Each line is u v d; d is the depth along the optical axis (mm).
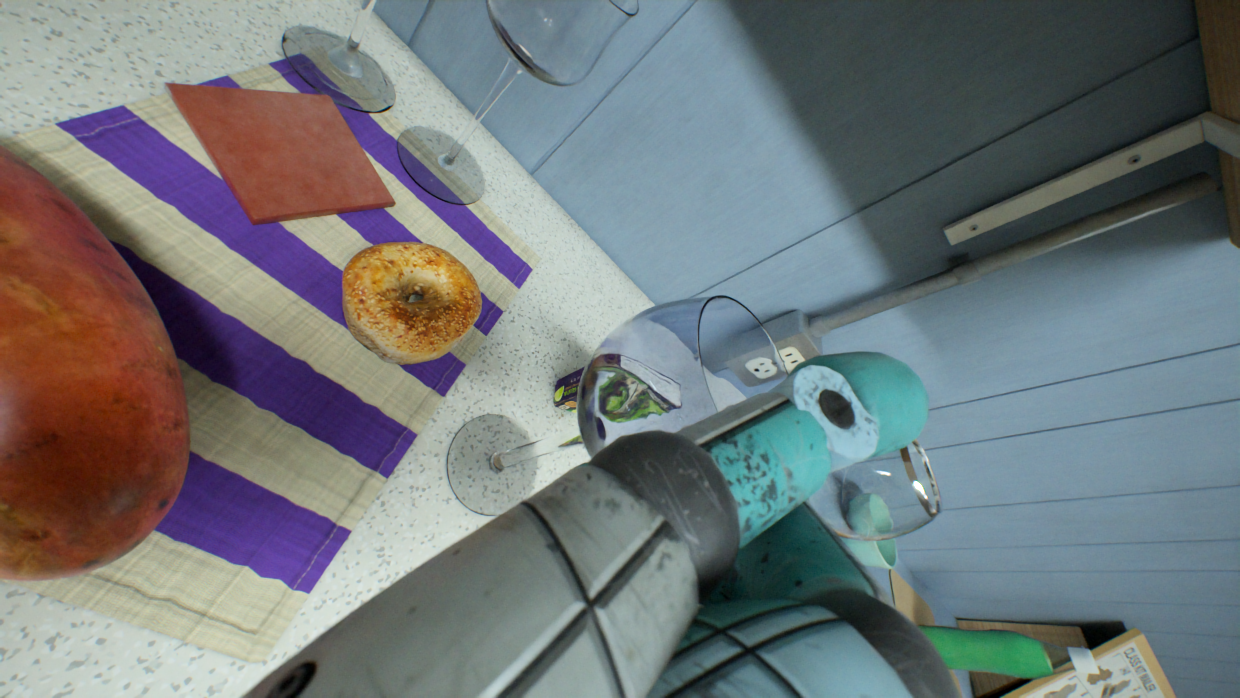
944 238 405
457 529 282
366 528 247
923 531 766
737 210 440
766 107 369
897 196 390
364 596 235
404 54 402
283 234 271
